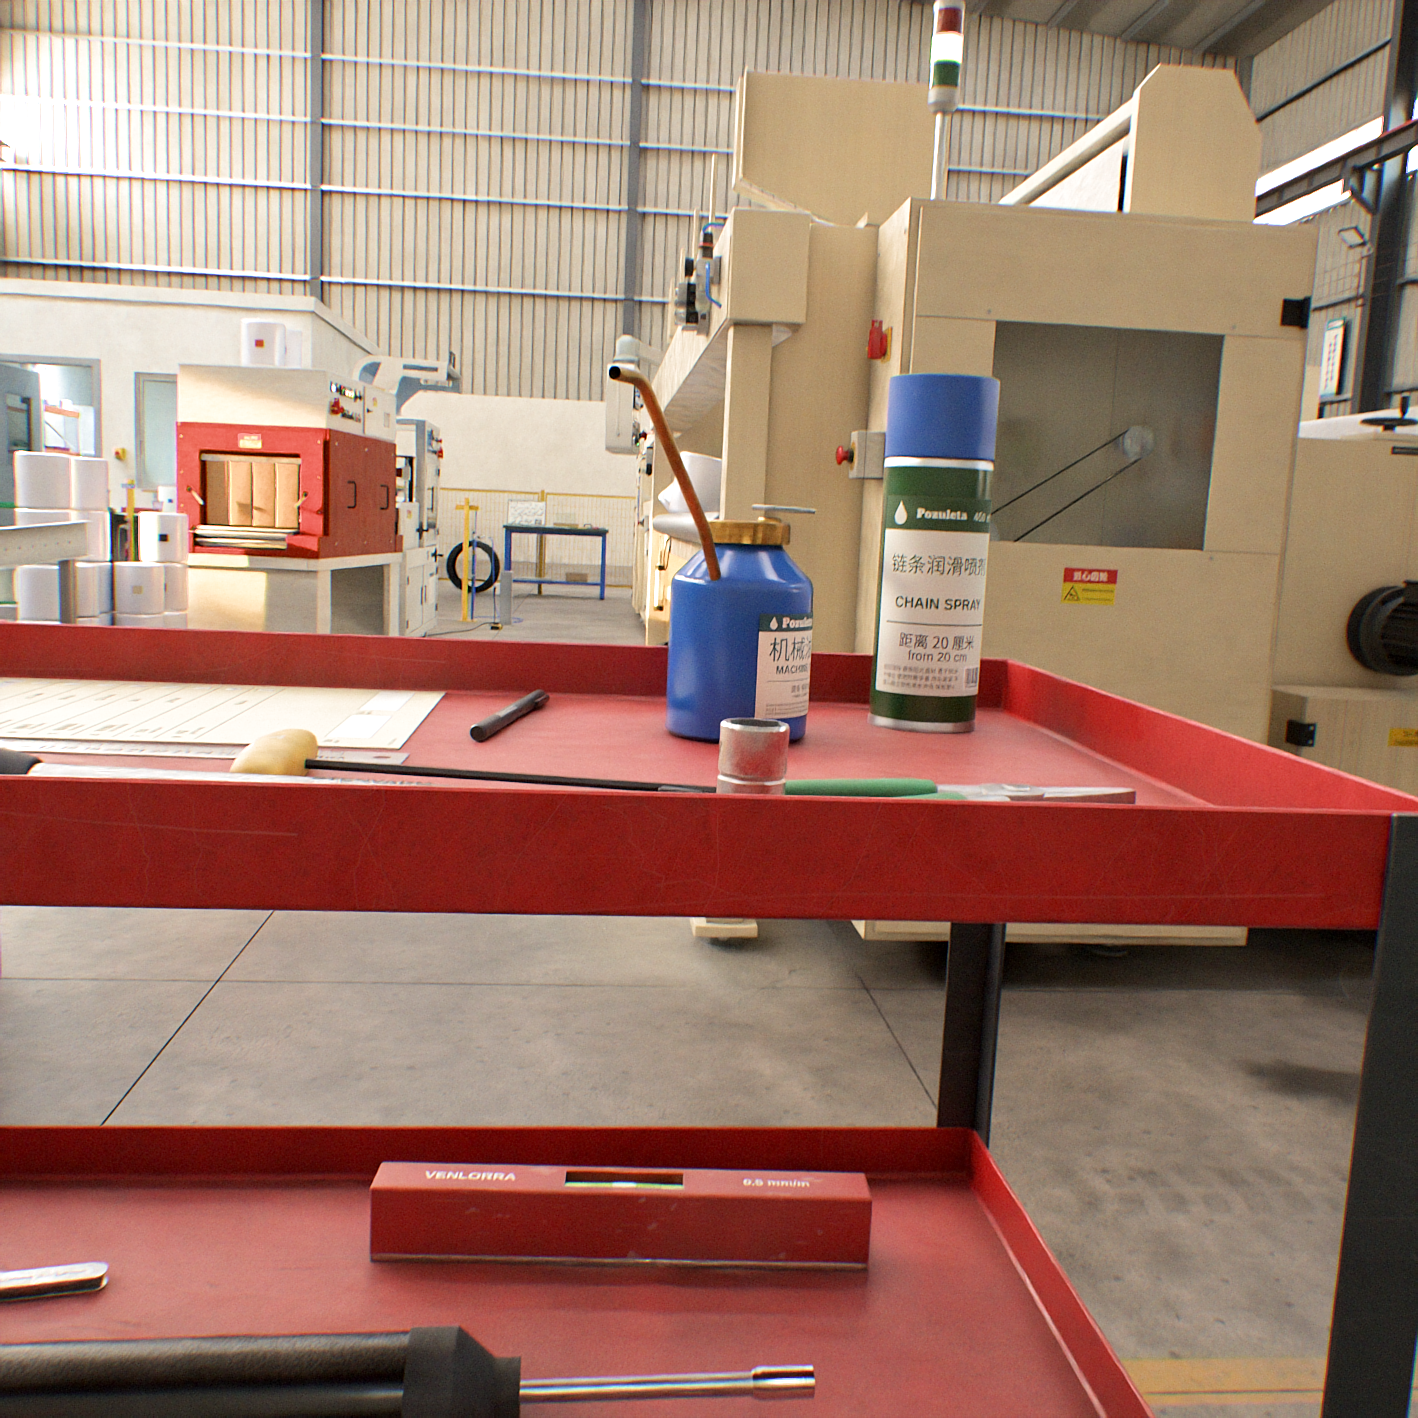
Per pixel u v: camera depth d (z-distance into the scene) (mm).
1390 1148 436
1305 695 2852
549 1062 2305
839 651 2943
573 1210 799
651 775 612
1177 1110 2227
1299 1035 2597
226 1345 619
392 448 7316
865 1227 809
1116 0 24862
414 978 2687
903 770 655
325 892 394
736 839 403
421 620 8696
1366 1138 434
